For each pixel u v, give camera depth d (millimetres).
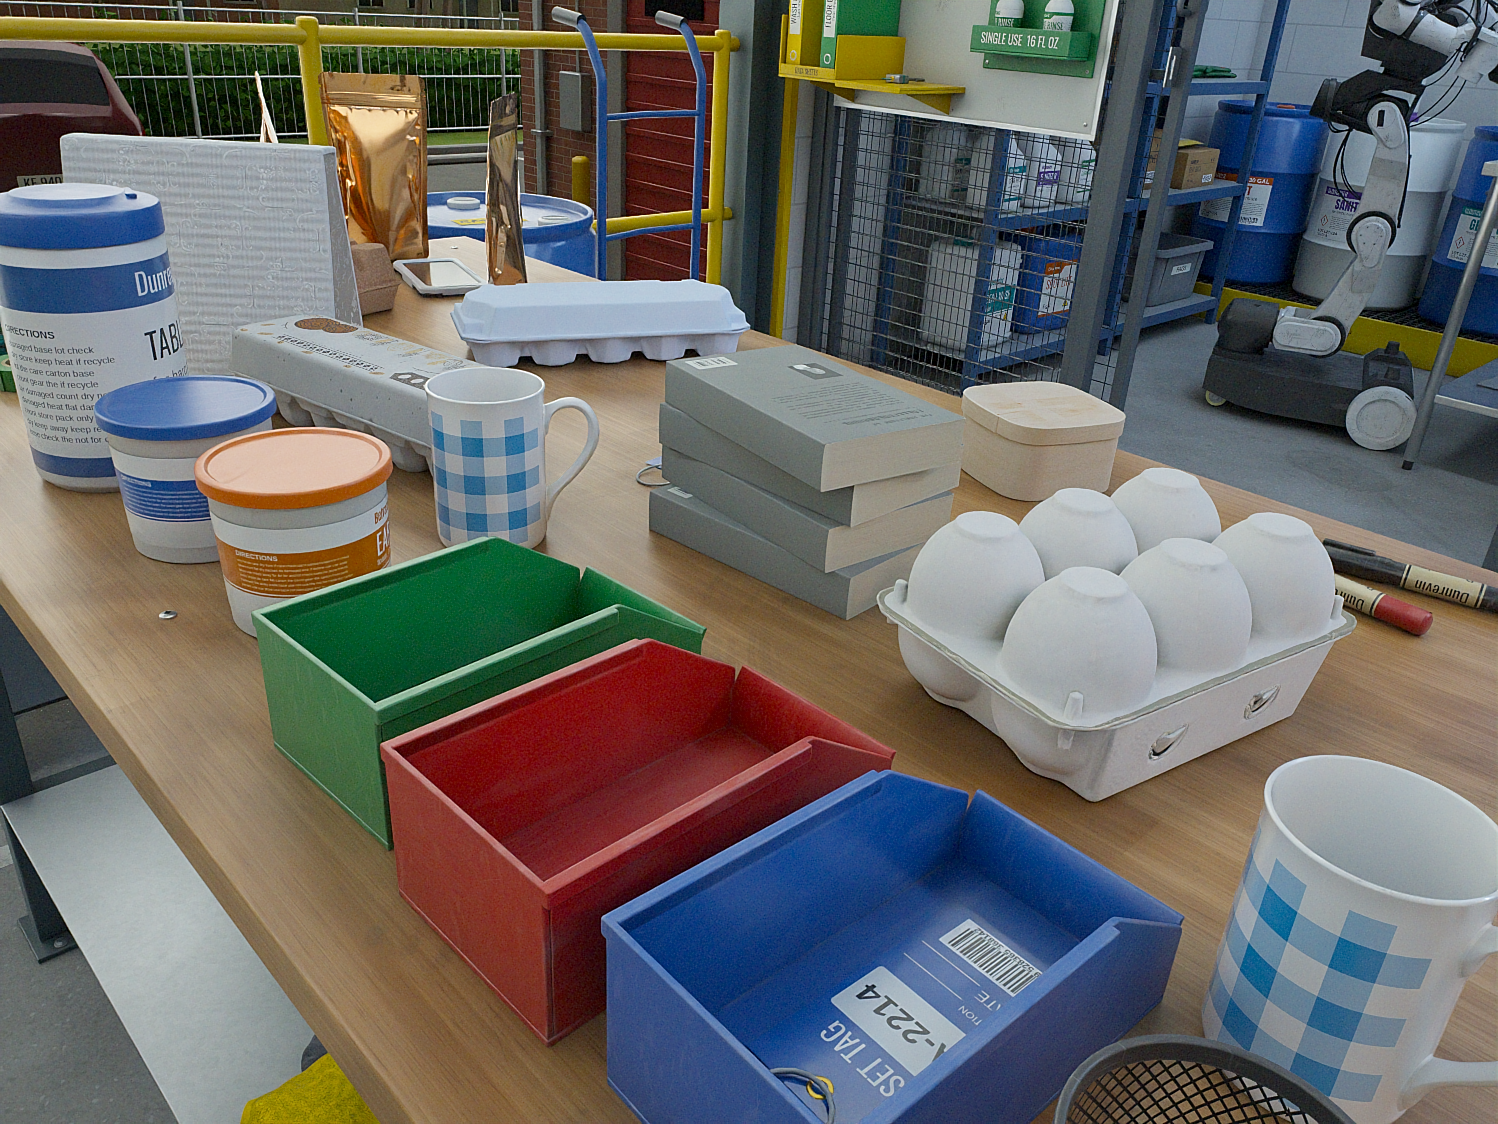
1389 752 611
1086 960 364
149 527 719
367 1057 406
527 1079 400
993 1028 337
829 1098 390
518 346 1130
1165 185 2924
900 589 609
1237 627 560
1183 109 2852
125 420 693
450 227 2361
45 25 2234
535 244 2426
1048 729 539
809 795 478
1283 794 411
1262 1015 395
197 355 1048
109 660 625
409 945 453
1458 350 4500
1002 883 494
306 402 917
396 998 429
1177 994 451
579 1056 410
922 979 444
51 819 1427
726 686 581
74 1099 1349
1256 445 3672
